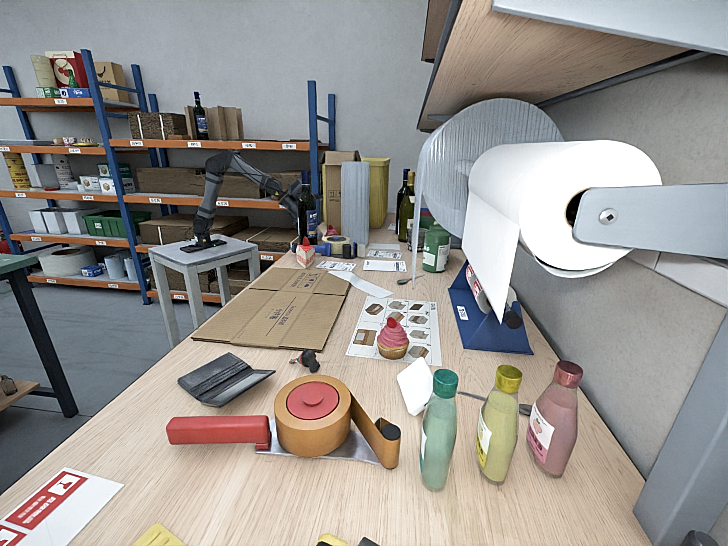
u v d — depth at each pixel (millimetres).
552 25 275
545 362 639
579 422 499
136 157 2791
